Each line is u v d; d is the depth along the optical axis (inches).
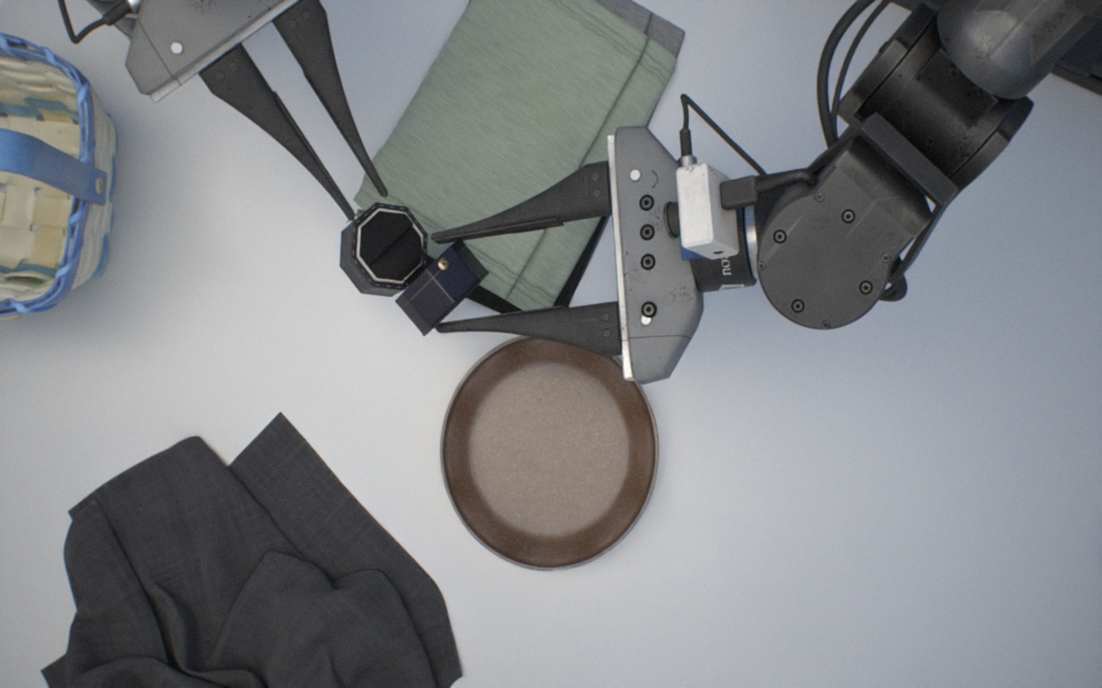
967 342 29.53
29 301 25.48
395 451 29.51
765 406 29.49
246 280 29.79
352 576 28.87
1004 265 29.63
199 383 29.65
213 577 28.77
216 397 29.63
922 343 29.54
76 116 29.27
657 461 28.45
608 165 23.75
